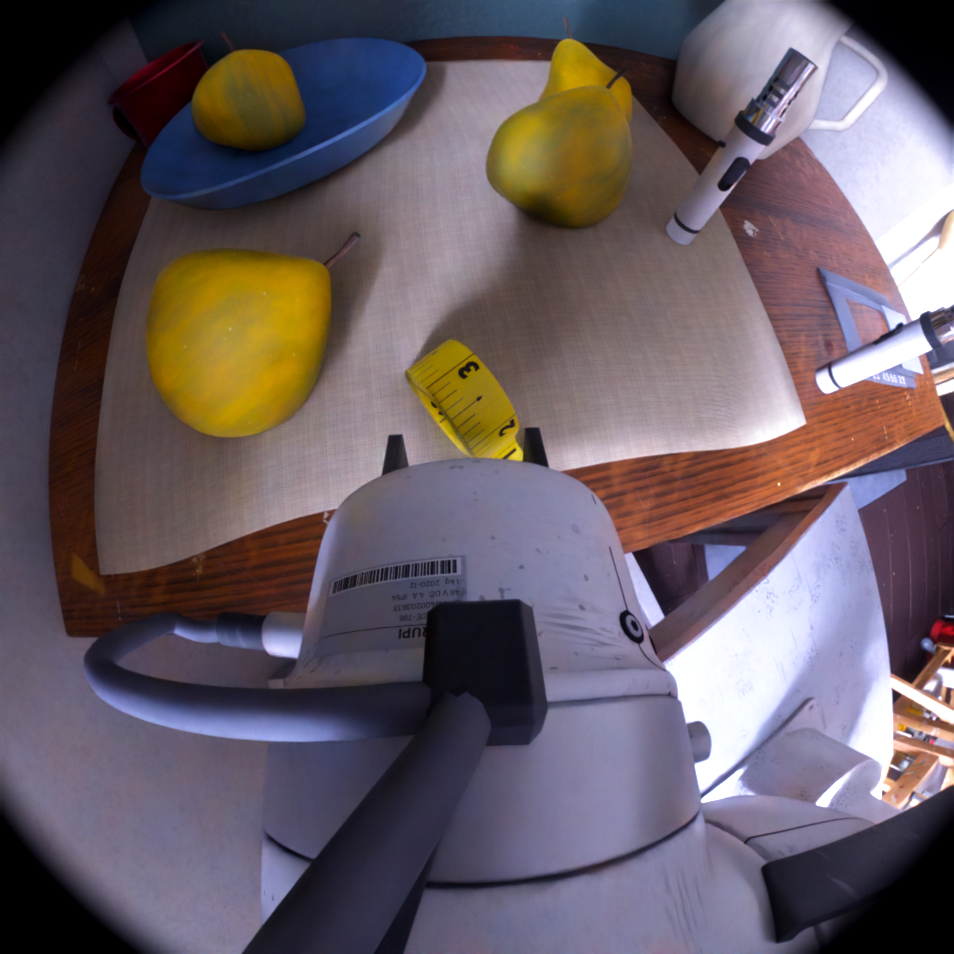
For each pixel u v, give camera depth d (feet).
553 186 0.444
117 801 0.403
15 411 0.429
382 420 0.510
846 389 0.573
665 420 0.530
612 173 0.432
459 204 0.567
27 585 0.412
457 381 0.387
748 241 0.604
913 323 0.313
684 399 0.536
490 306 0.541
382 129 0.475
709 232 0.591
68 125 0.343
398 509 0.243
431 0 0.538
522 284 0.549
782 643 0.642
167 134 0.436
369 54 0.507
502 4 0.575
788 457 0.541
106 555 0.457
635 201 0.590
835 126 0.441
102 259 0.536
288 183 0.466
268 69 0.382
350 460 0.501
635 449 0.521
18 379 0.433
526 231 0.565
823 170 0.712
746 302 0.572
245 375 0.354
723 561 2.965
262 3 0.390
